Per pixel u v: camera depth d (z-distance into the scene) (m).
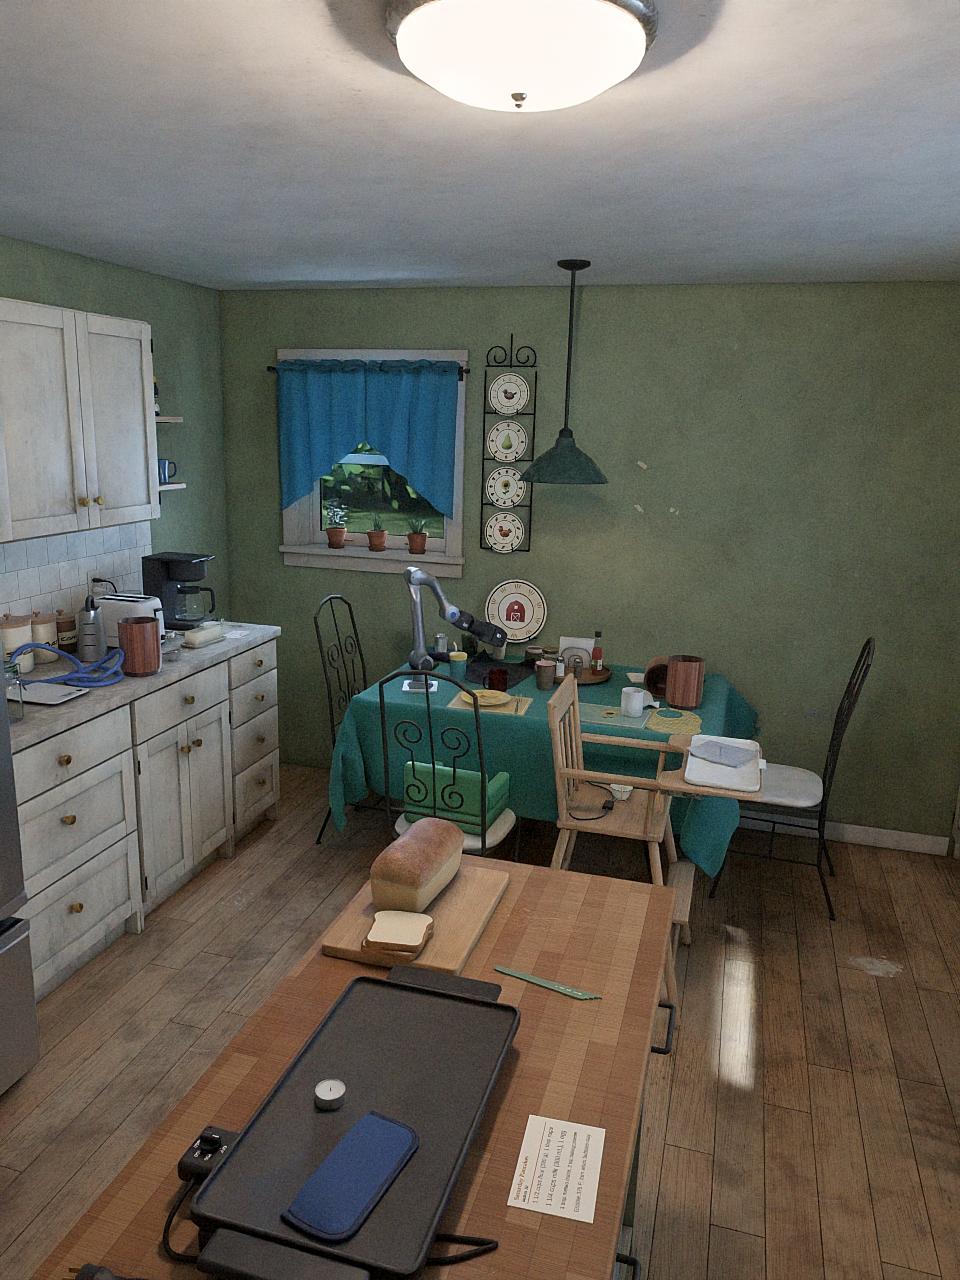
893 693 4.005
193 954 3.190
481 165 2.151
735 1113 2.521
